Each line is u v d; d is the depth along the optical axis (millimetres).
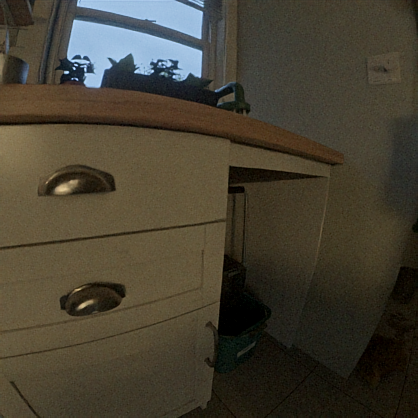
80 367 257
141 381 347
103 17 631
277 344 863
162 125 257
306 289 756
